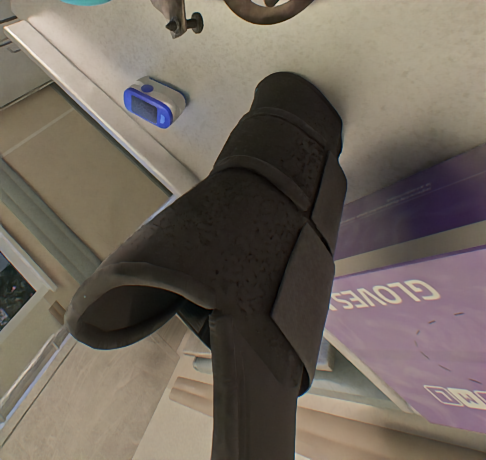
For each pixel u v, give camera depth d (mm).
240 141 157
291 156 147
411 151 185
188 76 260
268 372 93
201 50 238
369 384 366
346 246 196
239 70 227
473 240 129
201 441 562
